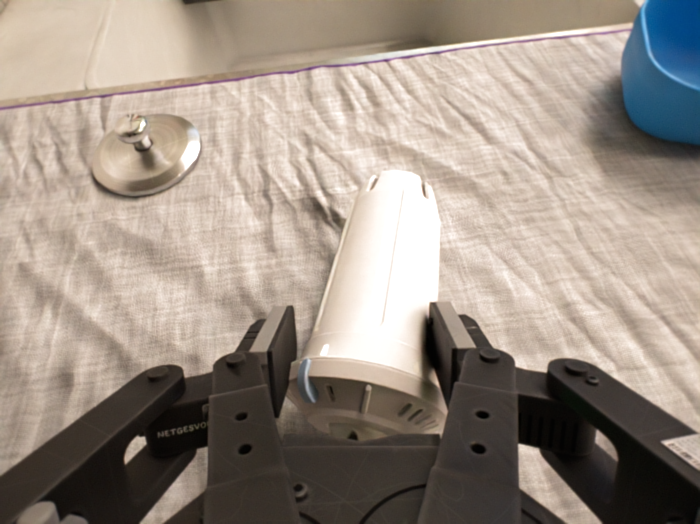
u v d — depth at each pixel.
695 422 0.163
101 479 0.077
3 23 0.383
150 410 0.089
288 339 0.136
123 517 0.083
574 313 0.188
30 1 0.401
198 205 0.232
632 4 0.355
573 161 0.235
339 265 0.162
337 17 0.796
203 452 0.165
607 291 0.193
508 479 0.059
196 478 0.161
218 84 0.287
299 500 0.064
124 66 0.391
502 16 0.570
